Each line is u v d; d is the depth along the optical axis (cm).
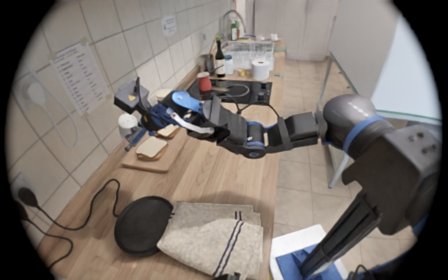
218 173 66.1
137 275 43.0
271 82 116.5
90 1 50.9
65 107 47.7
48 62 43.3
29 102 39.5
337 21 161.8
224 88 114.2
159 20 87.2
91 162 62.2
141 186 63.9
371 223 34.5
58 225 47.5
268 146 44.6
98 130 63.7
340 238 45.1
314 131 39.6
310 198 153.0
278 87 112.2
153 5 80.7
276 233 133.9
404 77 85.7
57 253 46.1
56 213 50.2
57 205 50.6
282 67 135.8
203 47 144.5
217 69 123.7
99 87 61.4
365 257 113.7
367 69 104.3
